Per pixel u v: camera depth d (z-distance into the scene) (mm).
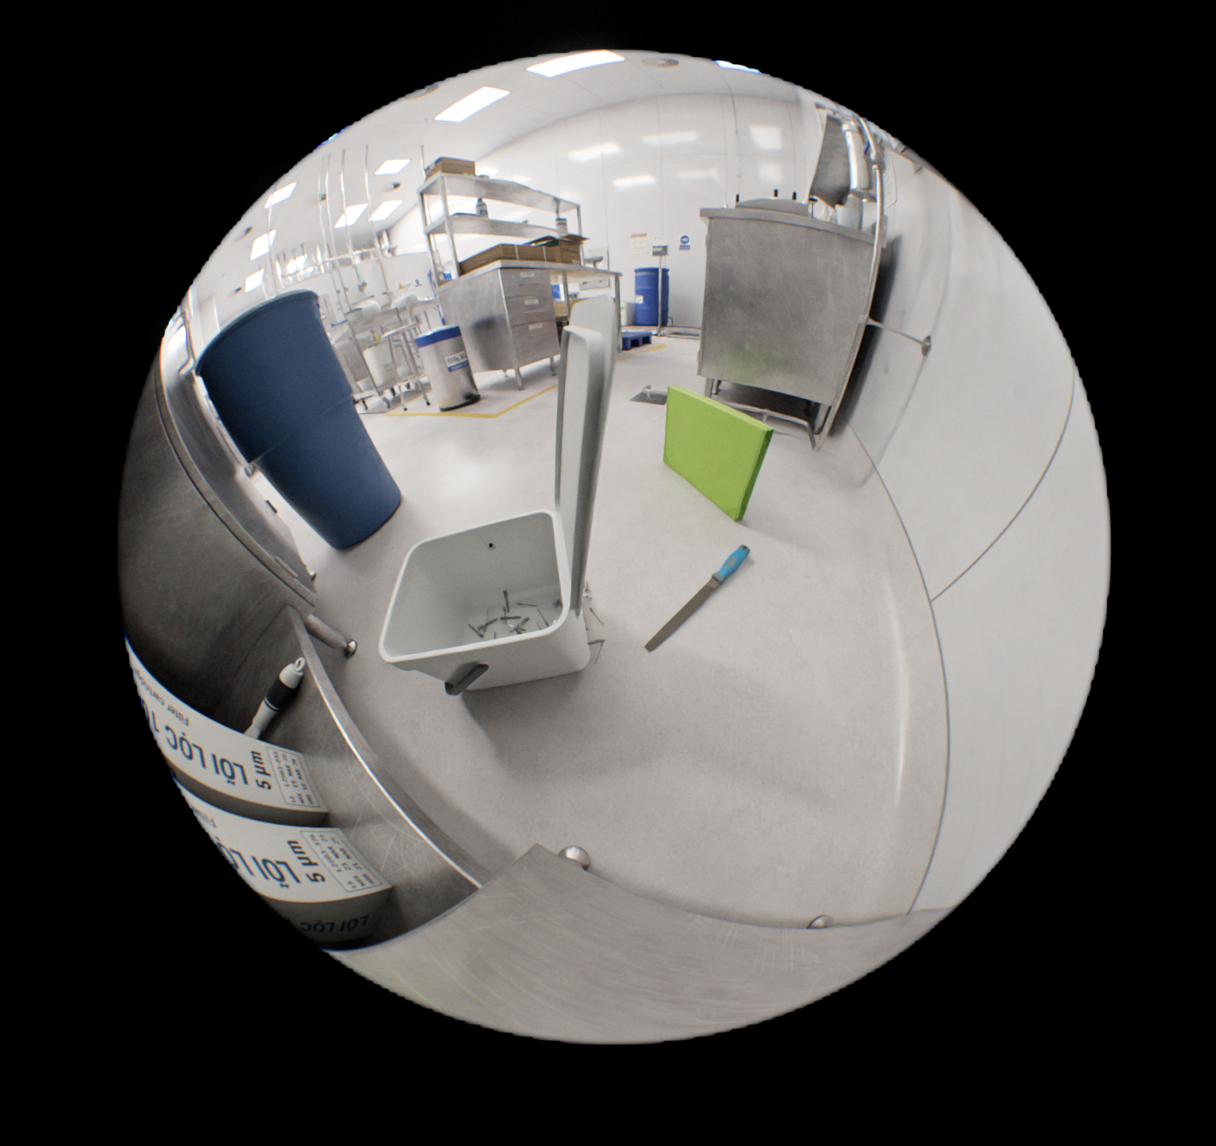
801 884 158
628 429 1003
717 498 650
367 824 113
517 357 1385
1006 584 153
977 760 101
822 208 1014
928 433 373
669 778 293
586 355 140
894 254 349
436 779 283
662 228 2747
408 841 113
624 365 1919
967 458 254
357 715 332
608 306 92
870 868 133
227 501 169
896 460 507
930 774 164
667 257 3104
